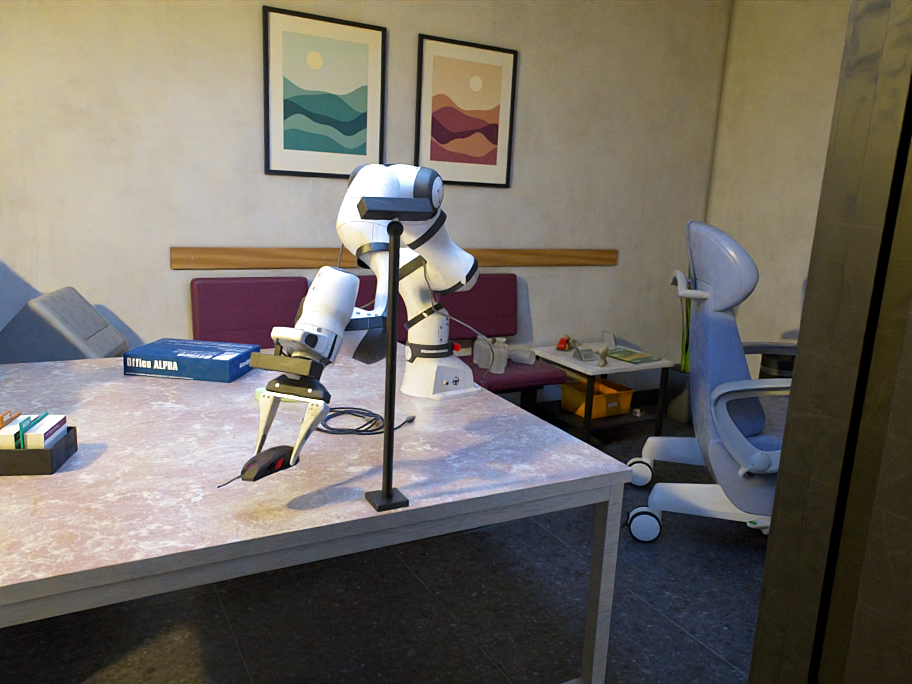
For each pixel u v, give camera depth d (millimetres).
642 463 3118
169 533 1083
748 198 4075
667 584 2360
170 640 1950
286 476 1313
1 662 1839
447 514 1243
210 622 2036
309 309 1231
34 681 1776
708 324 2511
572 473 1396
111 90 2636
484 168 3486
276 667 1862
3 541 1040
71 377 1876
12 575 955
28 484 1230
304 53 2946
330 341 1216
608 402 3664
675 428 3988
